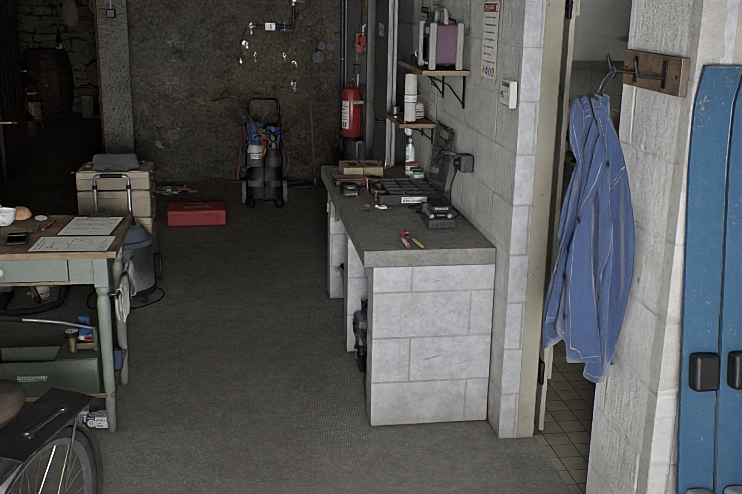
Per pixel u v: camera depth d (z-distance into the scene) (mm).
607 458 2618
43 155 9720
